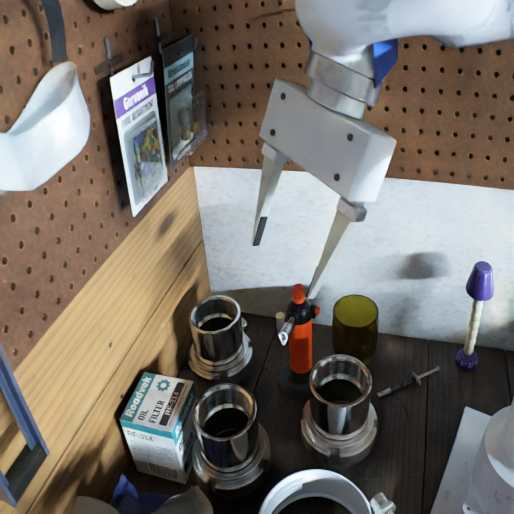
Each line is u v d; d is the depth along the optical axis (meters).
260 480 0.589
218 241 0.854
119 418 0.621
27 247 0.435
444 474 0.575
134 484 0.629
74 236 0.505
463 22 0.306
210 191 0.810
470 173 0.619
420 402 0.690
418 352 0.772
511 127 0.569
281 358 0.800
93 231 0.538
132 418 0.594
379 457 0.626
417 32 0.323
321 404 0.578
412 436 0.645
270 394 0.740
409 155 0.639
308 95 0.433
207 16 0.640
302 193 0.753
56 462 0.494
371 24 0.329
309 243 0.792
